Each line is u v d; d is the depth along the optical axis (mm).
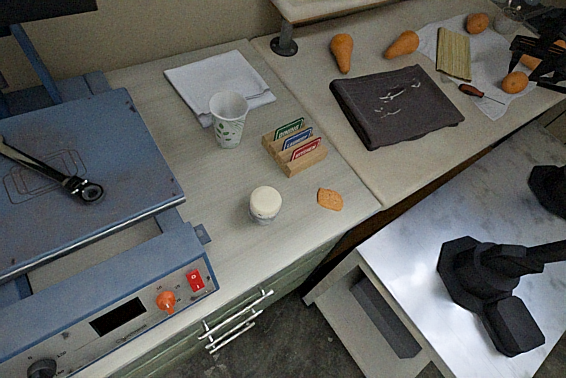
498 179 1032
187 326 523
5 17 393
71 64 706
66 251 438
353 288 1240
